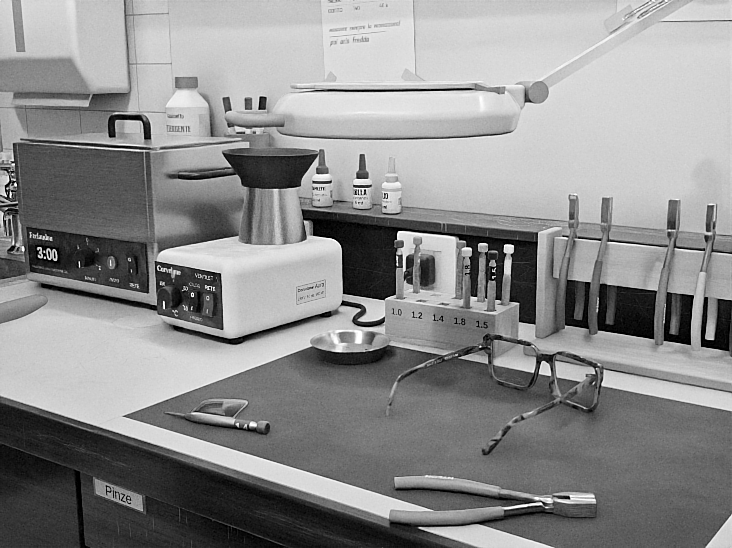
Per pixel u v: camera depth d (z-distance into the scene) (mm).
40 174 1264
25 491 903
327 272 1126
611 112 1094
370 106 669
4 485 922
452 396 873
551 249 998
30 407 854
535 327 1012
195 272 1037
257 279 1040
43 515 892
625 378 918
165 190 1159
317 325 1117
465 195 1226
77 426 807
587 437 774
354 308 1194
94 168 1198
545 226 1115
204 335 1079
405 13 1229
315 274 1110
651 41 1054
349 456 740
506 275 1010
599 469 713
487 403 854
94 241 1221
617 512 645
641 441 765
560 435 779
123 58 1532
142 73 1536
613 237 1039
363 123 669
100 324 1131
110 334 1087
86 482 843
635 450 748
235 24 1403
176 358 994
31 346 1044
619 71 1080
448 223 1146
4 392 895
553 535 614
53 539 889
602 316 1059
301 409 843
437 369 951
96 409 847
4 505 928
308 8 1320
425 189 1260
